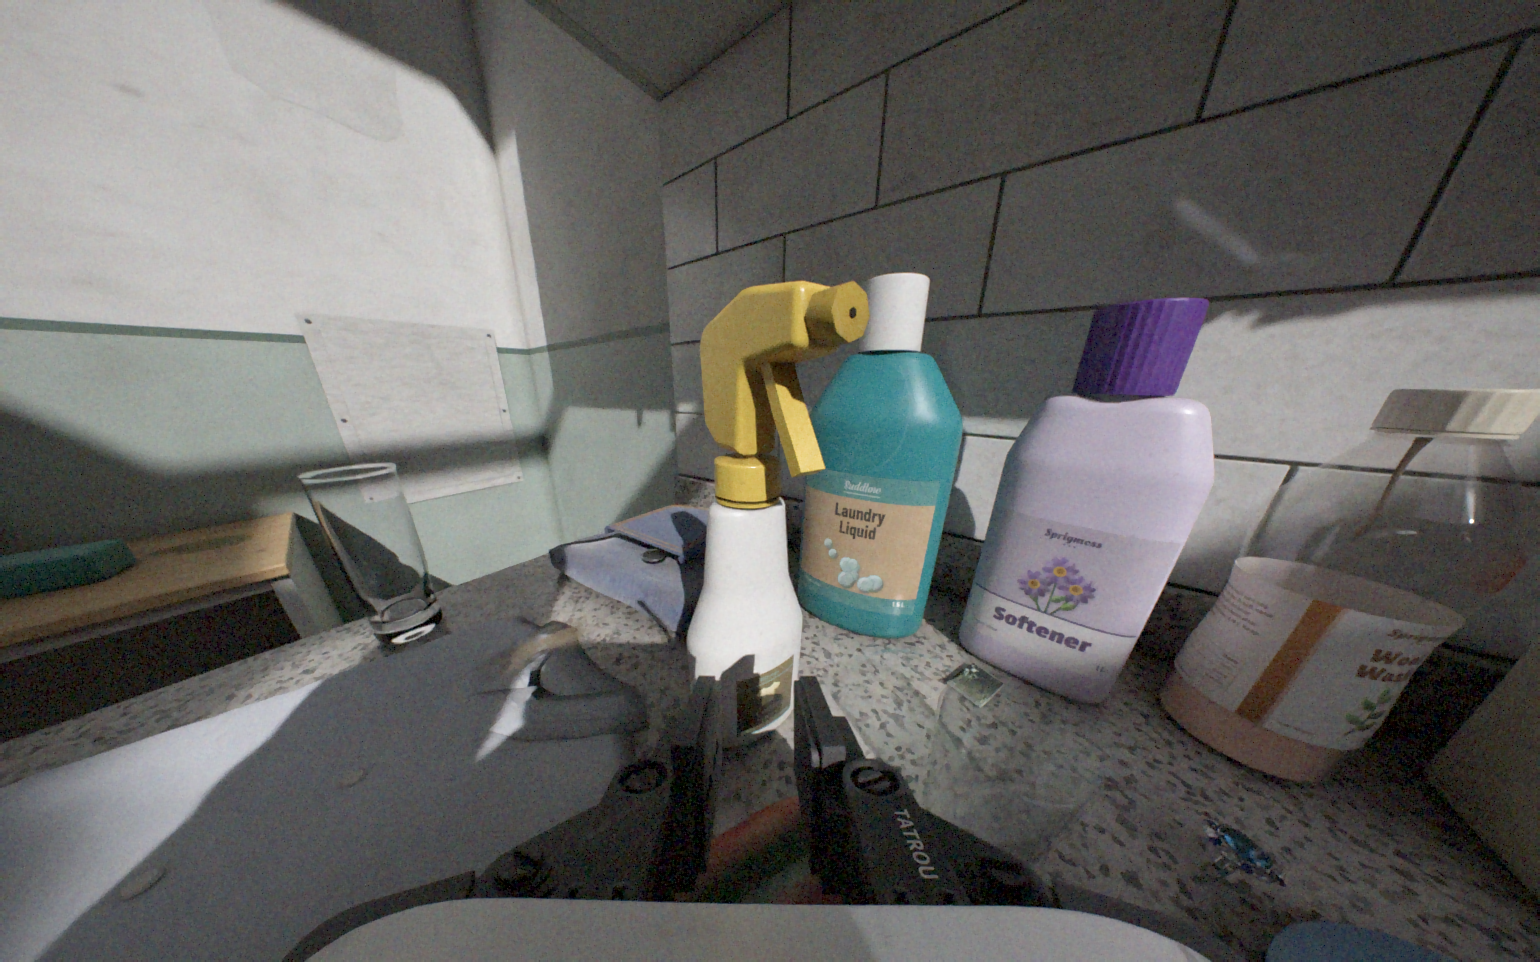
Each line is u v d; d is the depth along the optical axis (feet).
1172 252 0.683
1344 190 0.546
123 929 0.369
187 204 1.459
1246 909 0.415
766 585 0.569
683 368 1.660
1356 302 0.568
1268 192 0.592
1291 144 0.564
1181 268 0.681
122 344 1.412
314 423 1.912
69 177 1.251
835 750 0.231
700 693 0.313
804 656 0.877
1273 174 0.584
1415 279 0.529
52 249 1.257
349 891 0.406
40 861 0.417
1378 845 0.470
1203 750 0.617
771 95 1.077
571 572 1.142
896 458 0.762
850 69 0.931
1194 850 0.476
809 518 0.955
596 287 1.965
